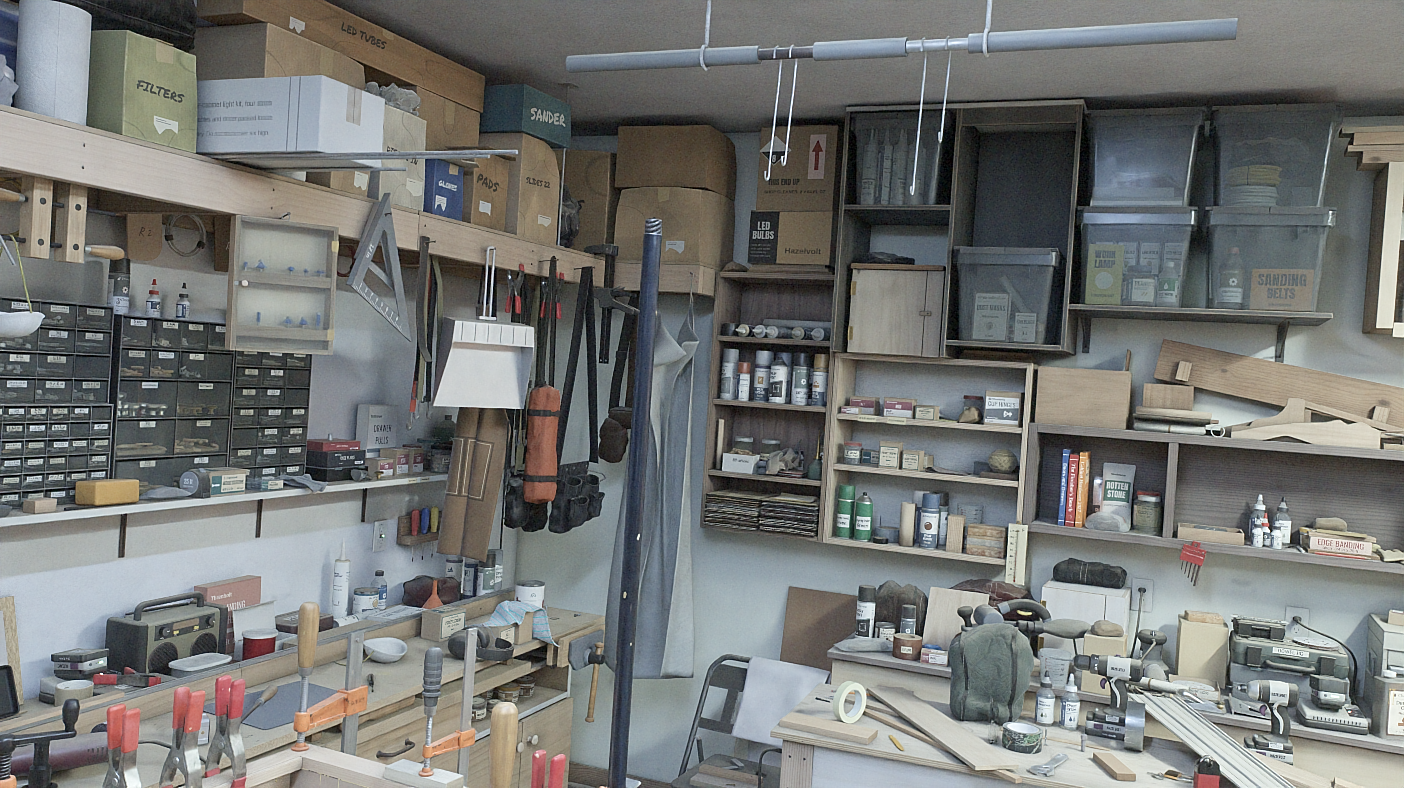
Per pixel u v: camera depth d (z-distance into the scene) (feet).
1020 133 13.881
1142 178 12.344
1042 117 12.538
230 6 9.467
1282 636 12.012
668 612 14.199
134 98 7.946
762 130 14.363
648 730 15.748
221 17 9.578
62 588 9.878
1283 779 9.602
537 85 13.460
